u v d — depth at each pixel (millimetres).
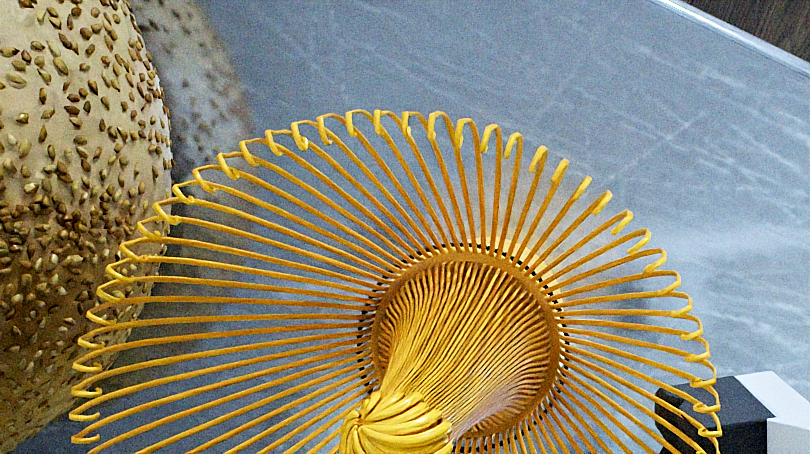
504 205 187
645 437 196
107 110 150
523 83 182
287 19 180
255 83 182
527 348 140
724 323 191
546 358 149
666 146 184
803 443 100
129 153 155
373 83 182
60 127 143
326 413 137
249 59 181
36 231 143
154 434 198
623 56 180
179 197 85
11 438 163
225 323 192
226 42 181
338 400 196
